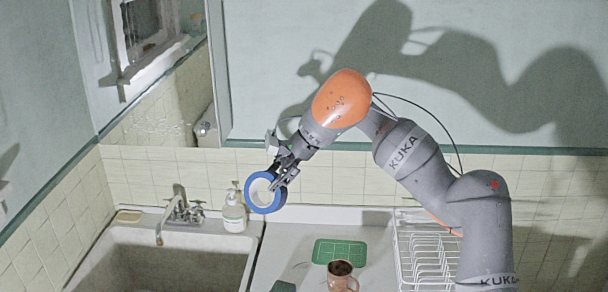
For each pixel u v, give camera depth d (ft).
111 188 5.336
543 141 4.496
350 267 4.173
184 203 5.323
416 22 4.070
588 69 4.053
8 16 3.307
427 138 3.200
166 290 5.523
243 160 4.940
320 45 4.274
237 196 5.182
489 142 4.572
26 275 3.587
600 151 4.431
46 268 3.930
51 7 3.957
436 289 4.151
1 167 3.345
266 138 3.656
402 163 3.171
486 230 2.783
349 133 4.687
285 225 5.174
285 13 4.157
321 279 4.359
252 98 4.606
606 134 4.362
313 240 4.917
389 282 4.282
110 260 5.041
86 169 4.781
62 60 4.253
